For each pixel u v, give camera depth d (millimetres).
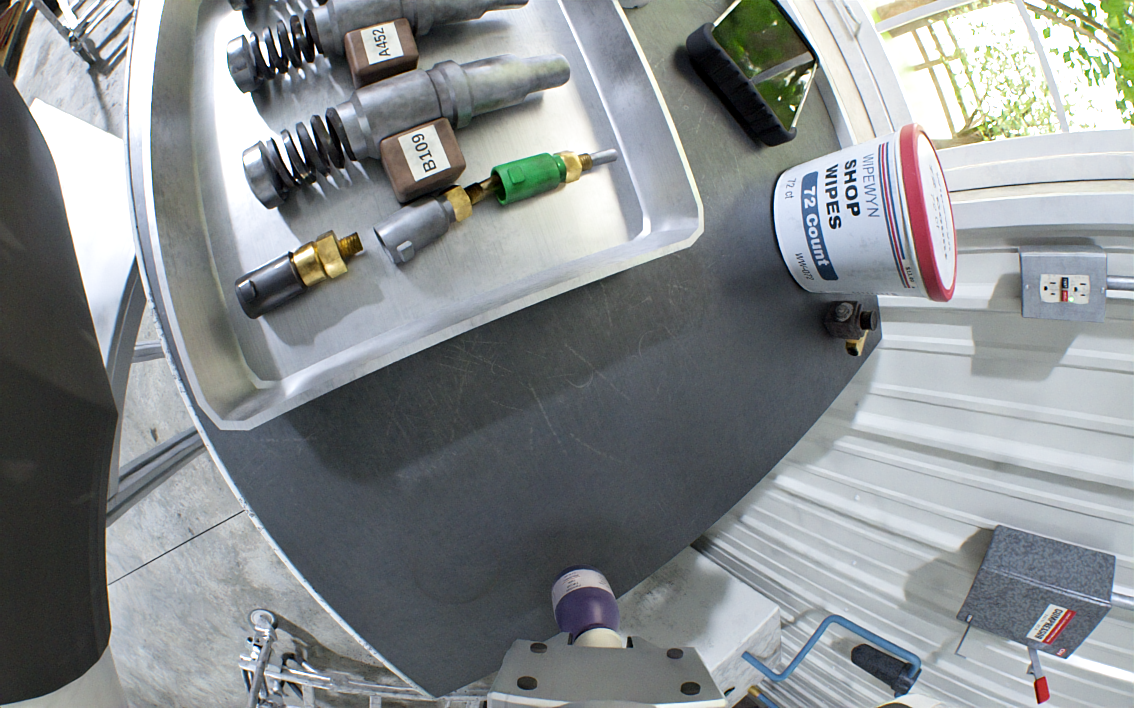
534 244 229
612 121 244
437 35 186
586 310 252
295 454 179
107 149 142
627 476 277
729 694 883
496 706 73
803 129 359
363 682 841
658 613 1081
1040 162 195
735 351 317
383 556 204
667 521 300
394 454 206
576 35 226
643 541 291
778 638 950
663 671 91
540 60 186
